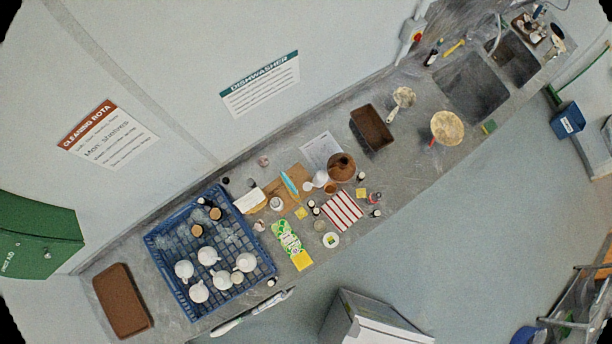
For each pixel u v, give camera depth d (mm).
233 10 593
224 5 563
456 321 1993
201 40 618
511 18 1714
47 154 529
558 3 1622
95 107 555
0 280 494
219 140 1121
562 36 1730
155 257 1296
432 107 1491
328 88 1303
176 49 591
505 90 1556
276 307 2060
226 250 1310
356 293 2084
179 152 1003
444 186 2288
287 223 1329
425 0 963
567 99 2219
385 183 1386
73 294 1113
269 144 1441
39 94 388
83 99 507
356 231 1330
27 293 723
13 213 457
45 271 682
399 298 2065
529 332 1738
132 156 820
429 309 2032
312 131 1456
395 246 2172
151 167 959
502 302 2010
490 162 2339
